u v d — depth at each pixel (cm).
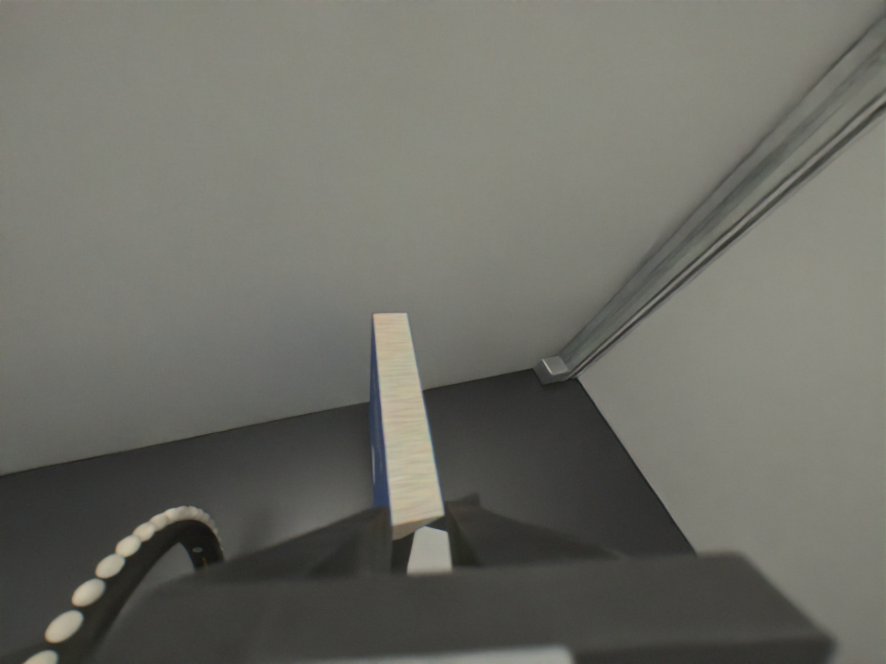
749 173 19.7
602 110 14.2
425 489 11.9
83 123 9.4
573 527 28.4
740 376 23.8
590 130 14.8
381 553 8.9
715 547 27.2
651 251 25.5
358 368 26.5
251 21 8.8
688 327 26.8
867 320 17.8
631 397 33.0
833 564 20.5
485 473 30.1
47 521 22.2
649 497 31.6
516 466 31.1
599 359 36.3
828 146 16.8
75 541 21.8
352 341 23.0
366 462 28.7
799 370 20.7
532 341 33.1
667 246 24.9
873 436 18.2
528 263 21.8
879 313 17.4
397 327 17.0
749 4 12.4
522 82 12.2
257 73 9.7
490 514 7.8
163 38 8.6
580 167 16.4
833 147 17.5
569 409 36.8
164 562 21.9
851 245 18.0
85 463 24.7
